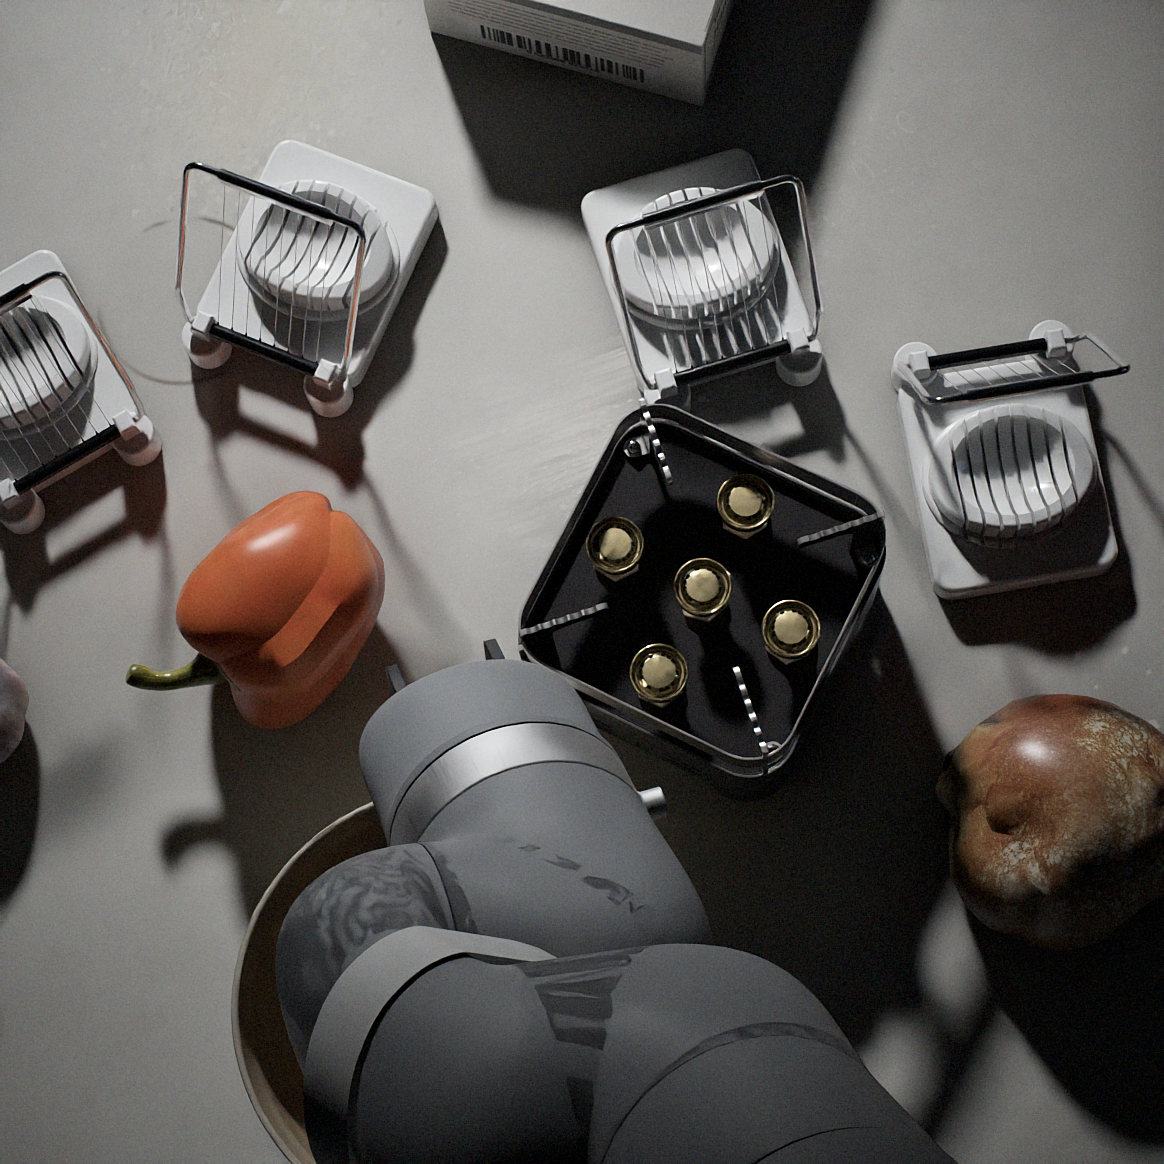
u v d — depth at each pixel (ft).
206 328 3.646
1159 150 3.680
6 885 3.552
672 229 3.637
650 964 2.178
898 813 3.463
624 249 3.622
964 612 3.528
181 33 3.874
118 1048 3.477
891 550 3.561
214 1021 3.475
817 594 3.370
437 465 3.655
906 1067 3.371
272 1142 3.424
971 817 3.318
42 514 3.678
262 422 3.697
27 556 3.677
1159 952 3.378
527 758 2.578
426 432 3.670
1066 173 3.684
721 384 3.648
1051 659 3.499
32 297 3.437
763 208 3.664
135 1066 3.468
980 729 3.370
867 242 3.684
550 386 3.671
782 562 3.385
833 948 3.423
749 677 3.349
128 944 3.514
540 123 3.780
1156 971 3.372
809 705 3.272
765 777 3.313
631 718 3.349
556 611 3.397
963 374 3.571
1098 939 3.317
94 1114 3.455
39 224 3.813
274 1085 3.195
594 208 3.688
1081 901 3.245
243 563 3.390
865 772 3.483
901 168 3.709
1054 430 3.490
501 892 2.409
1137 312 3.618
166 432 3.707
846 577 3.372
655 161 3.747
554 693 2.760
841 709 3.509
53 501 3.695
